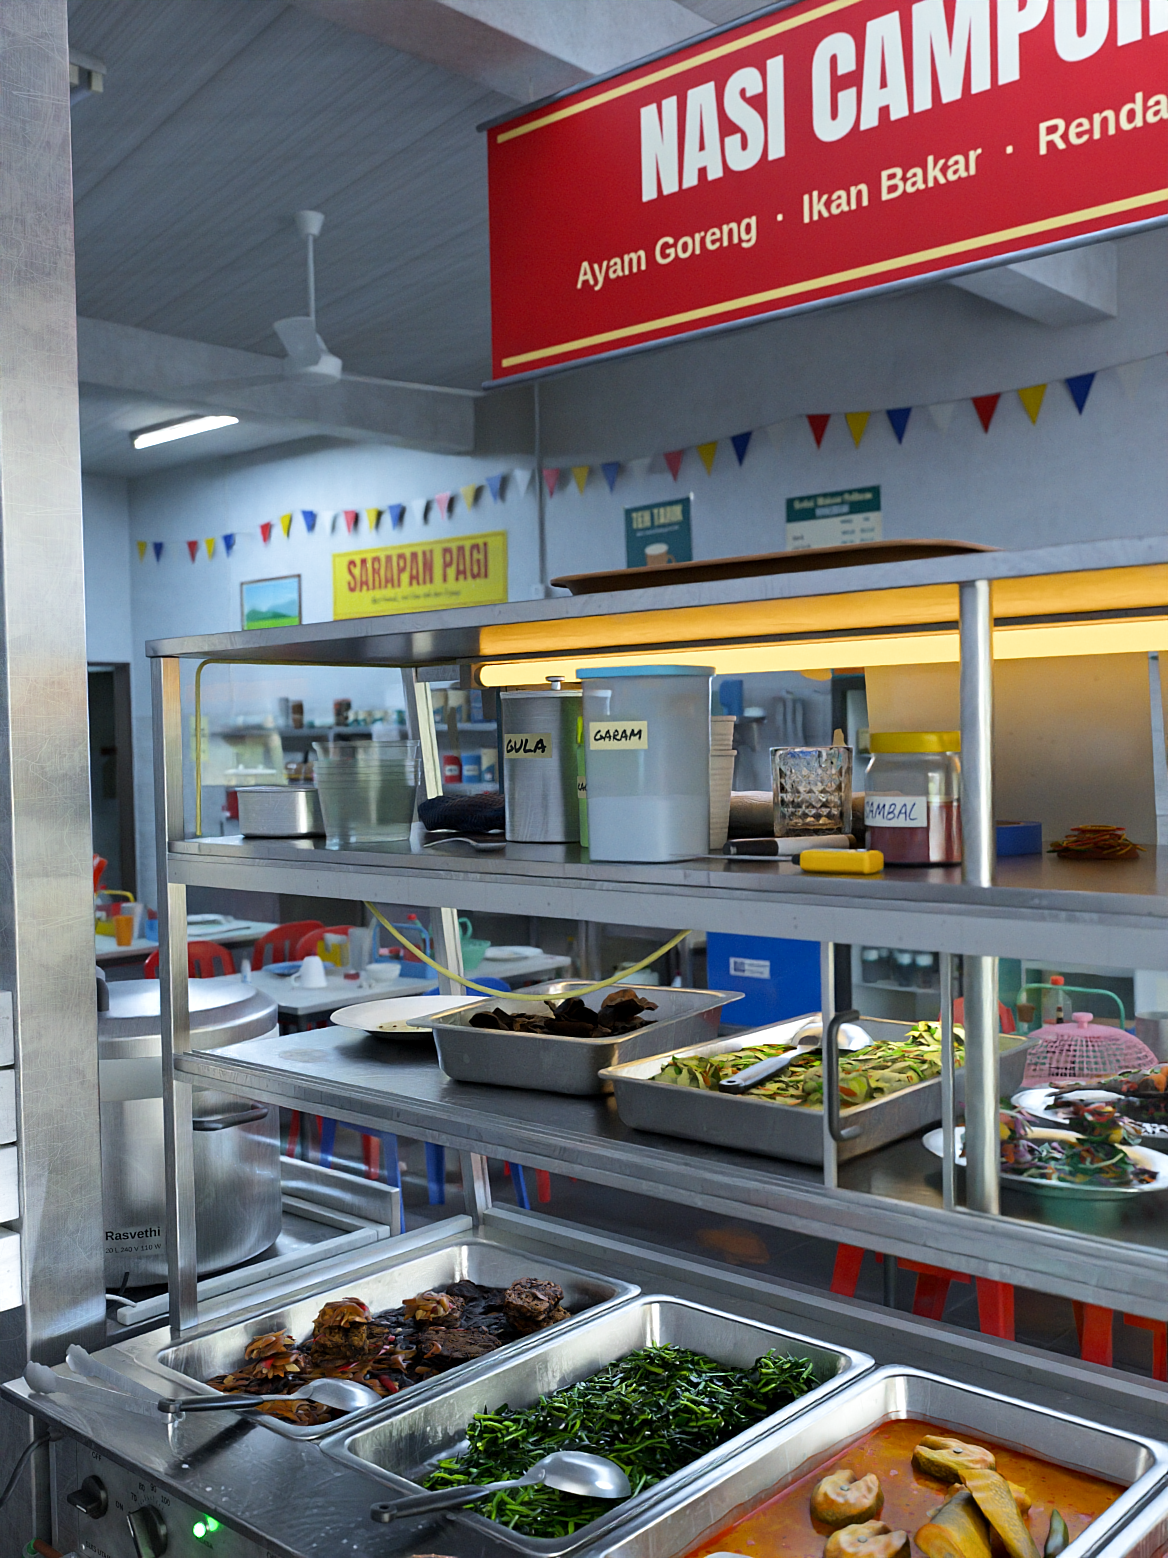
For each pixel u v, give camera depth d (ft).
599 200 11.426
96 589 34.243
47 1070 5.684
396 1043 6.012
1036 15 9.073
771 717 23.030
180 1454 4.844
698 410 23.754
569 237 11.642
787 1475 4.830
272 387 23.852
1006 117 9.223
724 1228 15.483
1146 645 4.427
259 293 20.545
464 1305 6.334
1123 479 19.269
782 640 5.249
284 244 18.545
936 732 4.042
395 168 16.153
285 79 13.930
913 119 9.644
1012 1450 5.041
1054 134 9.024
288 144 15.446
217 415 23.886
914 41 9.620
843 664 5.127
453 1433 5.238
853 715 20.019
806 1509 4.696
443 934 6.884
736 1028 21.035
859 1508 4.596
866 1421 5.183
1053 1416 4.969
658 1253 6.432
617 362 24.748
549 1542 4.251
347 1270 6.479
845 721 19.839
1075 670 4.774
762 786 23.186
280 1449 4.864
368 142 15.437
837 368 22.036
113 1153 6.610
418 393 26.119
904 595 3.818
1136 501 19.167
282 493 30.937
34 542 5.638
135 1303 6.418
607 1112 4.841
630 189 11.221
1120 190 8.771
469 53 11.447
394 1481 4.619
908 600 3.968
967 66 9.383
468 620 4.625
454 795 6.001
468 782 26.716
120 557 34.688
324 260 19.193
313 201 17.090
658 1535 4.365
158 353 22.337
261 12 12.643
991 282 17.606
